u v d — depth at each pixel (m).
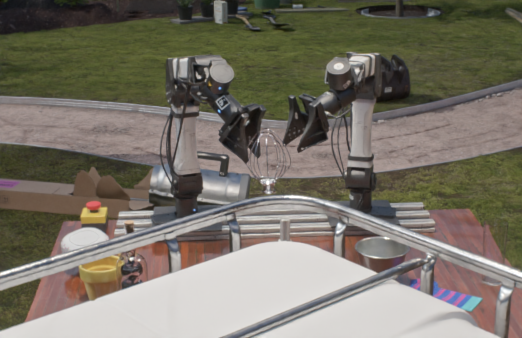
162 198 4.629
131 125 6.983
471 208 5.113
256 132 2.293
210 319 1.453
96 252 1.642
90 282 2.232
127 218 2.756
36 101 7.548
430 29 10.255
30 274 1.569
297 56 9.001
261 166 6.040
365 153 2.637
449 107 7.367
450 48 9.276
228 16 11.091
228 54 9.102
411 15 11.638
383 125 6.914
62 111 7.383
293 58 8.885
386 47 9.361
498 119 7.045
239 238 1.829
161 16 11.308
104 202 5.022
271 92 7.644
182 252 2.566
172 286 1.566
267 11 11.312
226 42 9.660
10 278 1.543
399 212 2.751
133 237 1.687
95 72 8.417
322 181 5.568
